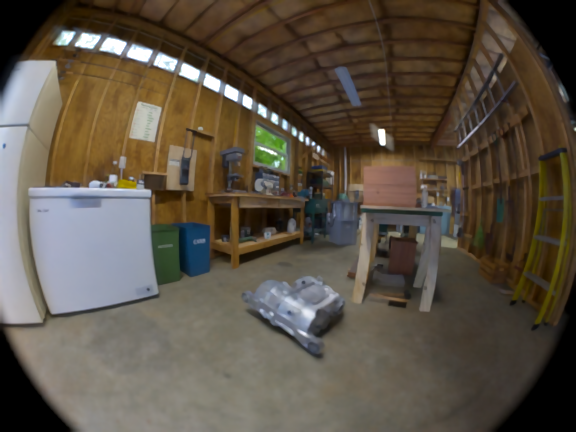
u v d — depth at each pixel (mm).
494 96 763
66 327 302
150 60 1172
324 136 5773
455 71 1318
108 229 773
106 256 748
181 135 1875
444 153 4216
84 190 610
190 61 1700
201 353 648
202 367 555
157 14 817
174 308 996
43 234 330
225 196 2016
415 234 1978
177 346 649
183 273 1635
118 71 940
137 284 929
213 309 1090
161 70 1402
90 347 325
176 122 1781
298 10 1190
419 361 496
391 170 1056
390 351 641
